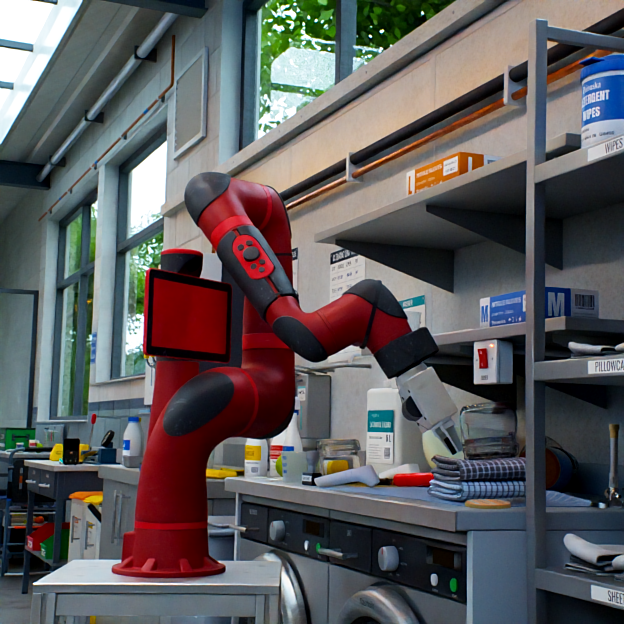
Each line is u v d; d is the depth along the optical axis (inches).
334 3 384.72
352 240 122.43
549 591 76.31
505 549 75.32
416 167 137.72
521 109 116.69
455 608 76.56
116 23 261.58
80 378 357.29
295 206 170.92
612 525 78.74
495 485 80.84
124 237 313.64
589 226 104.61
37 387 399.14
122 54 279.94
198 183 86.34
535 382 75.76
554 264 107.60
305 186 166.37
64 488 258.03
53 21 281.84
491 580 74.70
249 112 216.93
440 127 132.68
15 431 363.32
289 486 102.00
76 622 89.43
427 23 133.92
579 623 76.97
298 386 159.12
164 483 82.18
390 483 104.40
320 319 78.34
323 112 164.14
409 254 125.29
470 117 122.52
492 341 88.78
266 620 77.80
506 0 121.72
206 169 222.88
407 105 141.13
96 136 328.36
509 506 77.34
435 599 79.13
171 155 248.62
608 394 100.50
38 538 280.44
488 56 123.61
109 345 311.25
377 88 149.56
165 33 259.53
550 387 98.50
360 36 417.81
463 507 77.18
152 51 265.70
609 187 77.99
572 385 99.38
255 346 89.29
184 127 236.91
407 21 404.87
